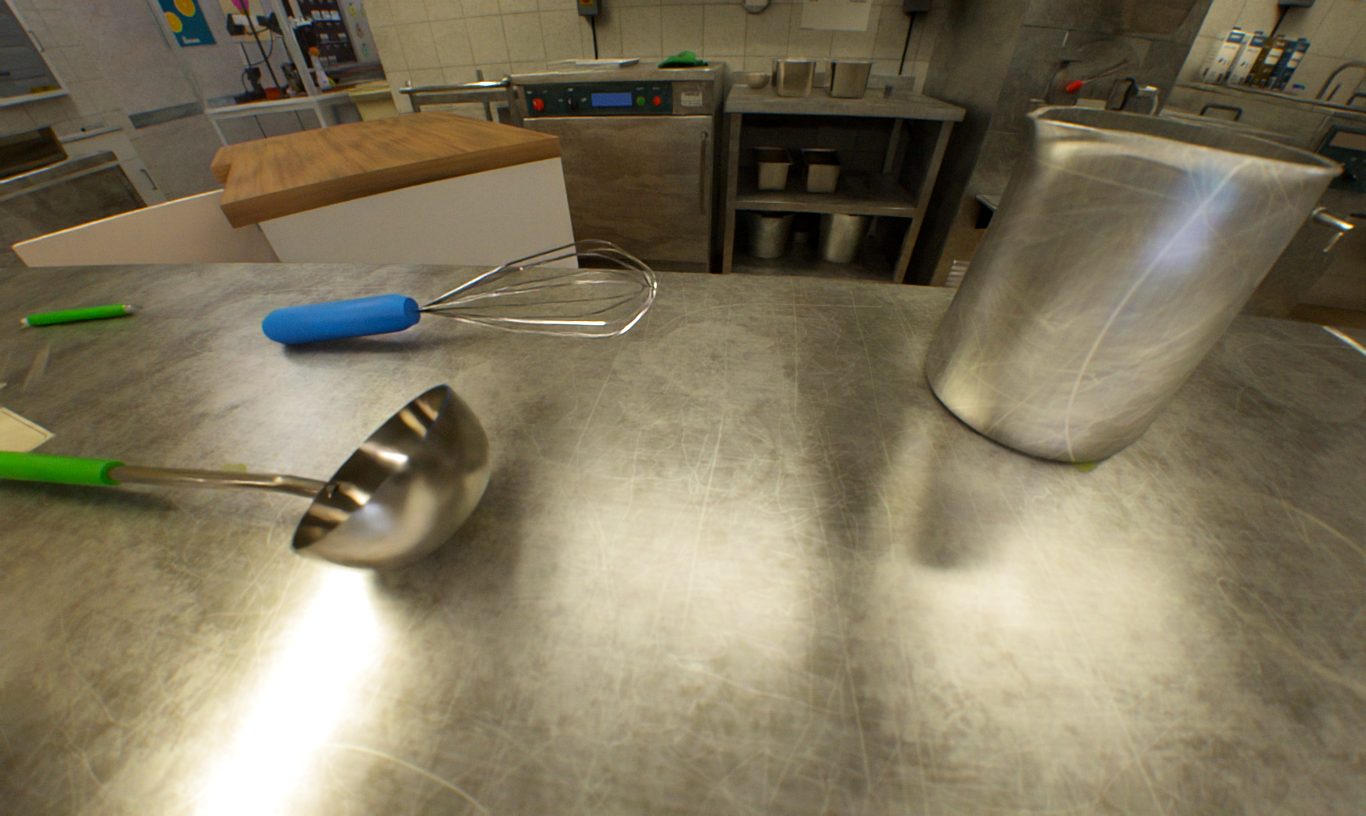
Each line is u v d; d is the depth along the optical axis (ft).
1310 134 3.880
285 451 0.692
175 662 0.439
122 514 0.592
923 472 0.638
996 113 4.371
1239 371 0.814
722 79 6.100
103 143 7.750
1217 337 0.496
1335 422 0.689
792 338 0.920
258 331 0.998
